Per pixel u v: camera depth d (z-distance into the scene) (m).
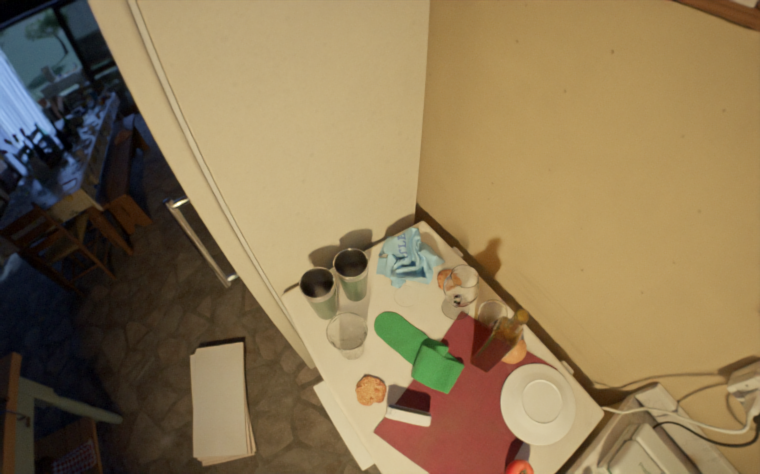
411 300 0.843
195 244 0.660
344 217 0.852
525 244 0.793
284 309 1.014
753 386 0.293
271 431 1.335
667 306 0.465
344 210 0.832
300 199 0.717
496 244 0.908
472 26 0.589
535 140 0.613
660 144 0.375
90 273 1.984
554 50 0.463
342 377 0.715
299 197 0.711
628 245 0.510
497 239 0.894
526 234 0.773
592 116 0.466
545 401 0.620
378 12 0.489
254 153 0.565
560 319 0.781
